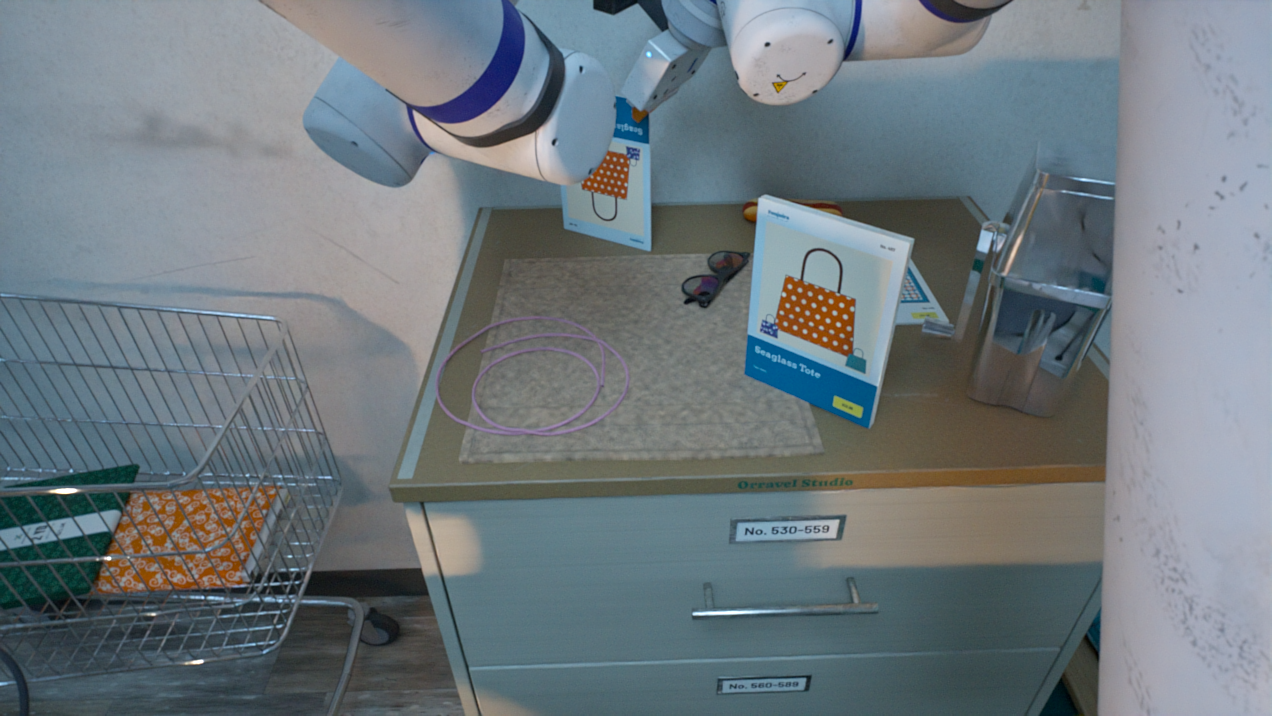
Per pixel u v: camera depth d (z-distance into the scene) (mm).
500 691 973
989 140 1186
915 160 1203
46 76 1088
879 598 878
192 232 1240
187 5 1038
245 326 1352
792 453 762
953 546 826
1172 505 211
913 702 1019
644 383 853
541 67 537
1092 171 675
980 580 864
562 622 888
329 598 1647
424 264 1288
